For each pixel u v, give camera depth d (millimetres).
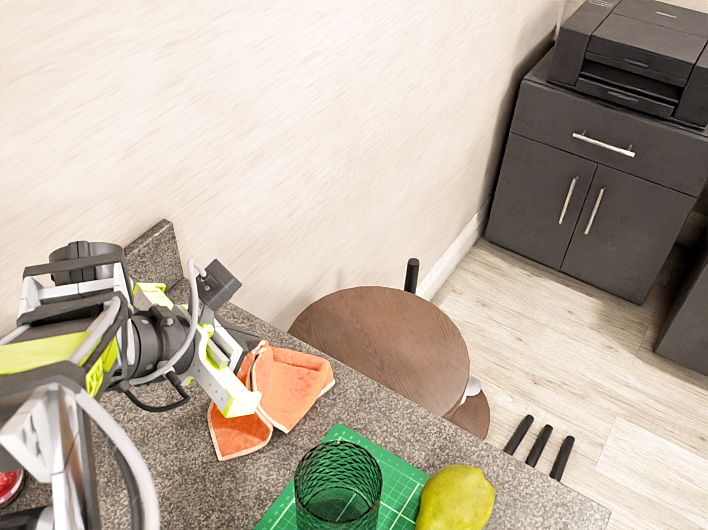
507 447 1729
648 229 1886
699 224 2281
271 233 1094
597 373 1939
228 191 939
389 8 1121
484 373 1926
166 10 703
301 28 927
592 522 675
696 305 1750
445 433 744
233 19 798
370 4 1062
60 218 696
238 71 847
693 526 1616
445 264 2106
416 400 1071
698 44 1658
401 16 1171
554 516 679
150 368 567
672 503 1657
